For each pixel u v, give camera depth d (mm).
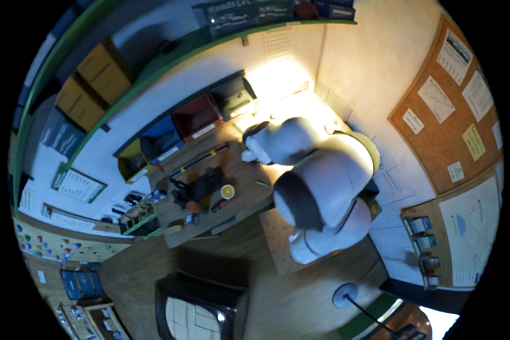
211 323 882
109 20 161
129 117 577
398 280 952
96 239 1027
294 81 999
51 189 355
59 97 124
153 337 1044
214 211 821
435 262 426
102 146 566
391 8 194
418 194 623
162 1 239
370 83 655
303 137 265
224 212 836
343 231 231
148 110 624
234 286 1376
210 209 850
